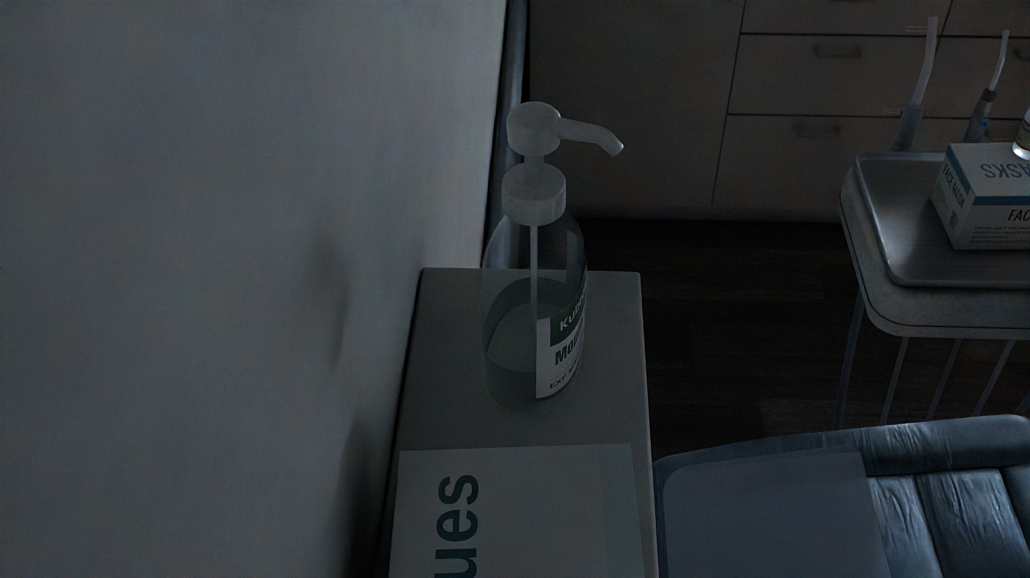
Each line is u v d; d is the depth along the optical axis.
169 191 0.239
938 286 1.159
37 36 0.177
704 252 2.685
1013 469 1.450
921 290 1.161
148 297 0.229
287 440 0.352
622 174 2.591
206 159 0.264
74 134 0.192
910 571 1.362
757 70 2.359
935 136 2.467
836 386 2.353
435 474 0.489
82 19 0.194
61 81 0.186
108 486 0.210
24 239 0.175
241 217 0.295
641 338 0.641
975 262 1.189
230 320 0.287
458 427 0.592
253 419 0.312
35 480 0.180
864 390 2.344
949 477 1.453
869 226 1.244
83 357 0.198
